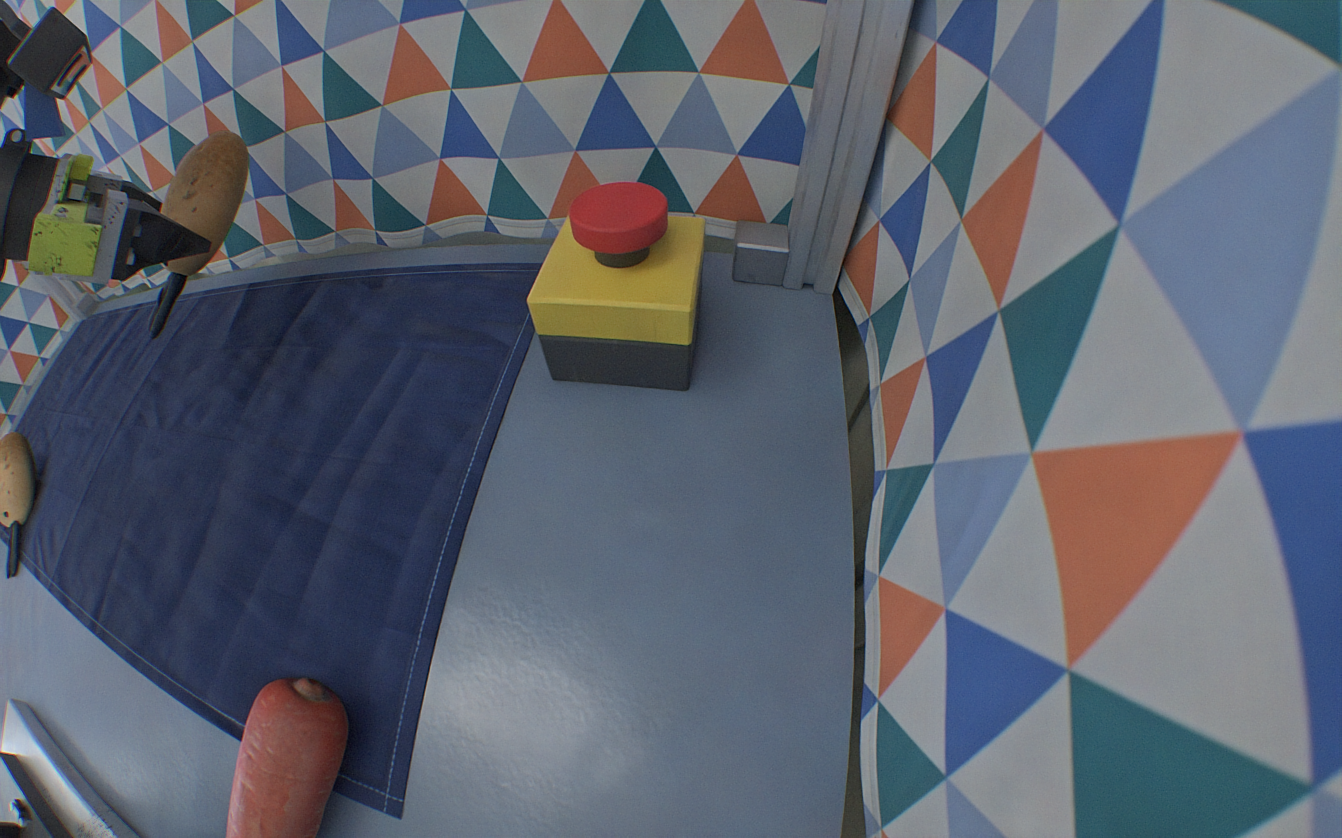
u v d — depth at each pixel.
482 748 0.150
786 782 0.145
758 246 0.241
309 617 0.170
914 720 0.117
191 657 0.155
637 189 0.180
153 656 0.152
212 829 0.117
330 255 0.485
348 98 0.191
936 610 0.120
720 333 0.244
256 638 0.163
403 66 0.187
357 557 0.185
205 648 0.158
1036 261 0.088
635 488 0.202
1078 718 0.058
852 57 0.142
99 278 0.111
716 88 0.200
